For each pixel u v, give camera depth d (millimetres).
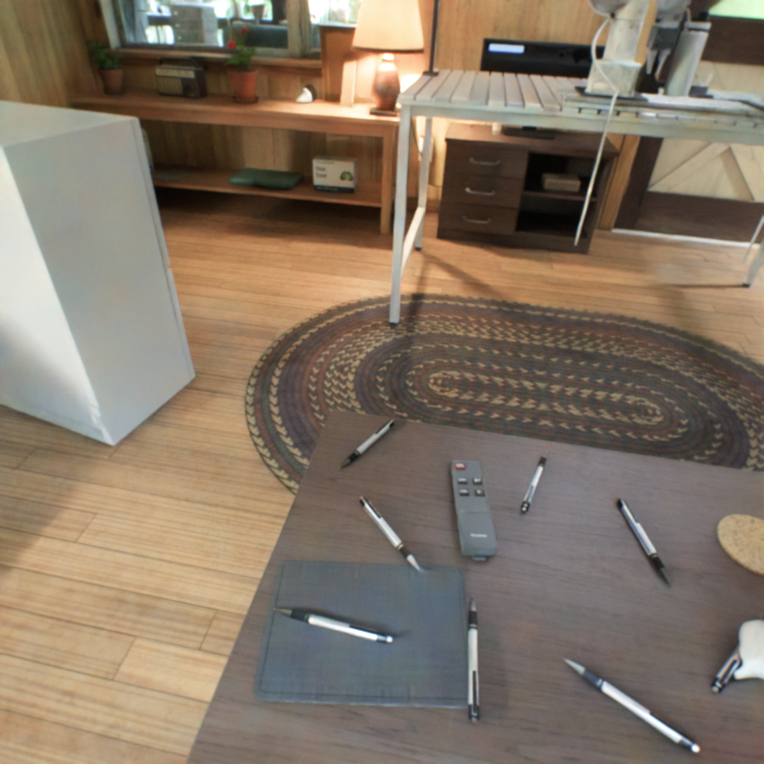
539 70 2344
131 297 1320
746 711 524
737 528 708
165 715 879
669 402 1642
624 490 765
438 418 1531
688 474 797
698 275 2474
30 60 2499
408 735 497
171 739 851
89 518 1200
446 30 2510
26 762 813
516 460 807
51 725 857
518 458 811
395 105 2424
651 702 529
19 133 1028
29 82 2512
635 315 2116
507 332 1950
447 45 2546
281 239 2612
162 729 862
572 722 512
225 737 489
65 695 896
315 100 2725
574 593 627
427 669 545
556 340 1917
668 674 552
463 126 2620
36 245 1051
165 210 2891
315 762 476
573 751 491
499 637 579
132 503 1241
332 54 2530
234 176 2783
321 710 512
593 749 493
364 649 559
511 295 2214
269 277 2258
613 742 498
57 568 1093
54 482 1282
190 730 863
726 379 1759
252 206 3000
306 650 555
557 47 2281
